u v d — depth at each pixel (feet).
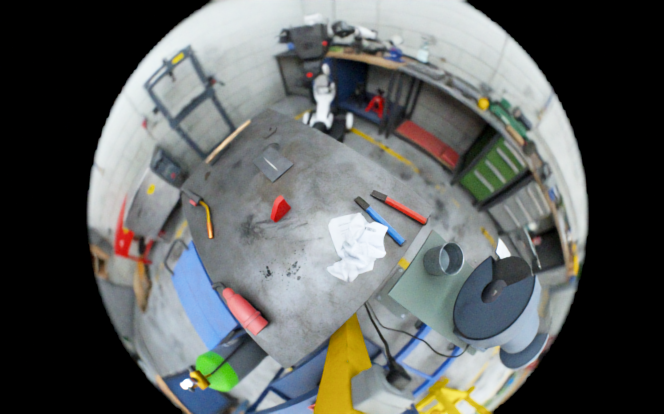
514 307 0.307
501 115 1.616
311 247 1.219
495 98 2.004
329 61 3.536
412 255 3.794
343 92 5.220
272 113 1.942
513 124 1.696
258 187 1.444
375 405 0.245
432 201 4.317
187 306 1.425
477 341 0.400
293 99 6.764
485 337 0.363
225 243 1.247
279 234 1.265
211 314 1.431
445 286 1.124
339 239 1.225
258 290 1.096
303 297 1.080
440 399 1.135
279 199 1.161
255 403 0.801
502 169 2.368
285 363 0.853
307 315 1.028
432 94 3.969
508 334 0.246
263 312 1.030
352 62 4.042
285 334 0.964
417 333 2.637
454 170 4.747
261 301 1.065
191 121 3.821
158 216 3.045
